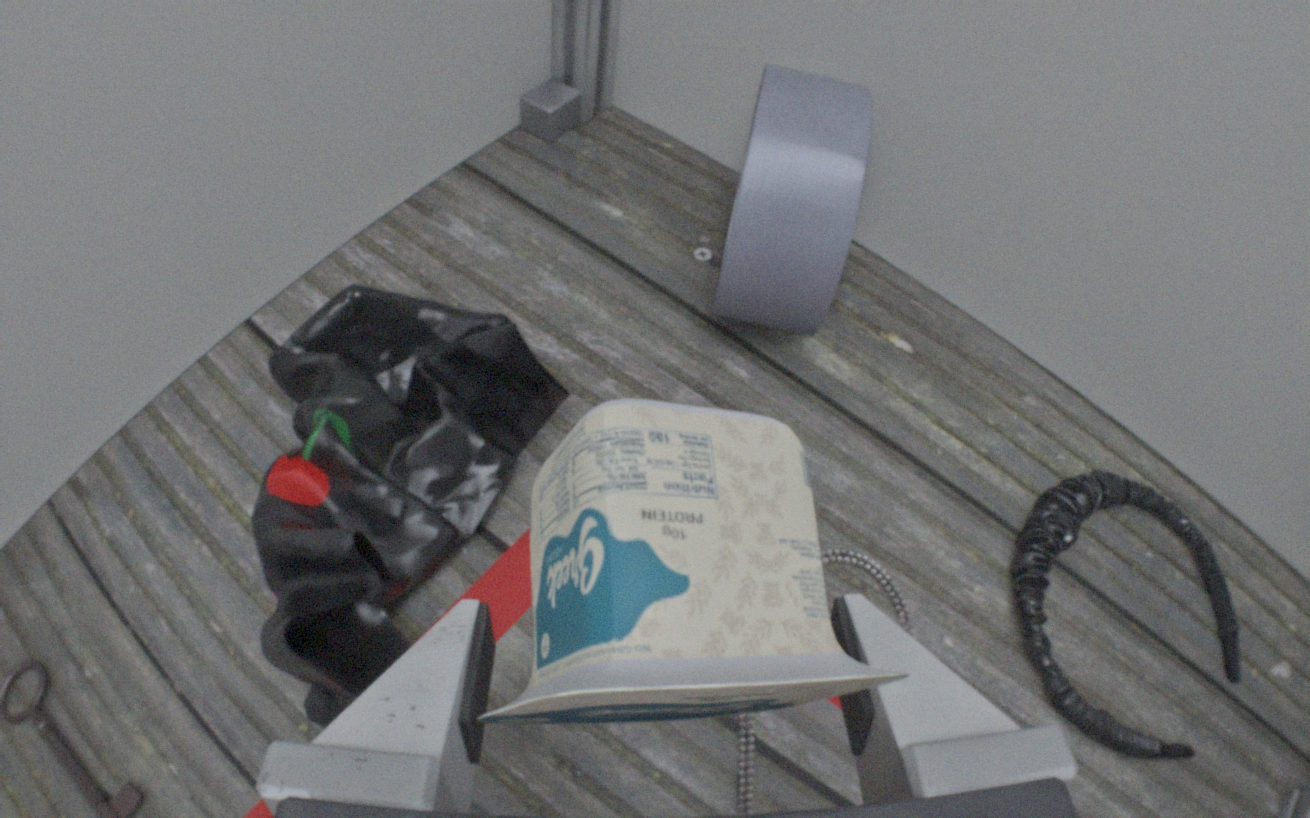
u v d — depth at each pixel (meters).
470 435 0.339
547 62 0.482
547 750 0.307
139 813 0.264
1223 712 0.331
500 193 0.467
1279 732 0.325
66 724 0.277
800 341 0.427
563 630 0.132
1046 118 0.336
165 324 0.351
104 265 0.298
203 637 0.311
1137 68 0.286
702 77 0.458
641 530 0.125
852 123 0.331
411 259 0.433
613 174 0.483
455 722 0.136
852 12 0.365
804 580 0.134
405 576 0.302
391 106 0.398
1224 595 0.355
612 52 0.480
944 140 0.384
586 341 0.414
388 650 0.298
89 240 0.283
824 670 0.121
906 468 0.392
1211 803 0.304
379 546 0.307
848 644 0.155
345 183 0.406
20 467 0.306
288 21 0.305
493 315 0.393
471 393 0.367
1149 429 0.409
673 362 0.412
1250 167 0.275
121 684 0.293
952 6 0.328
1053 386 0.431
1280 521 0.372
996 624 0.352
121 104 0.258
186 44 0.267
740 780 0.304
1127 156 0.319
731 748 0.314
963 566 0.366
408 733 0.128
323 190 0.395
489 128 0.479
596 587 0.123
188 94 0.285
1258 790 0.307
